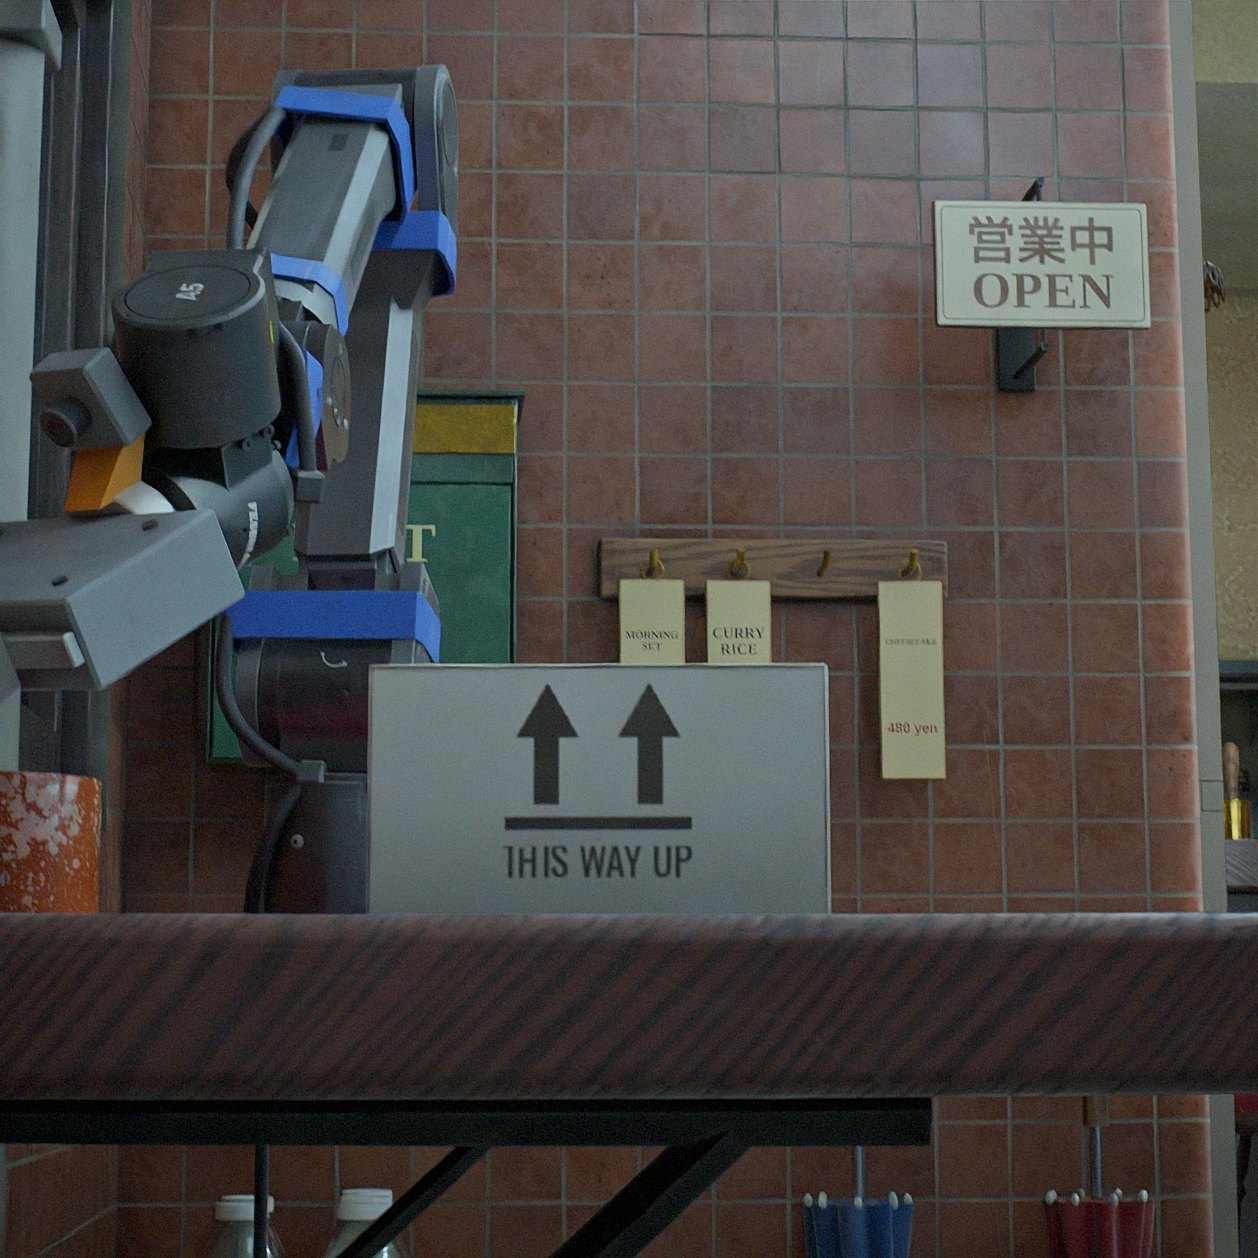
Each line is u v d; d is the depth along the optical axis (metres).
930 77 3.408
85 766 2.944
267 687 1.436
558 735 0.683
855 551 3.278
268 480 1.233
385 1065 0.602
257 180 3.335
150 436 1.214
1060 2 3.435
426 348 3.309
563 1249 0.690
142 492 1.203
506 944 0.608
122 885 3.143
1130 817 3.255
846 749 3.250
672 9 3.404
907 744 3.201
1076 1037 0.612
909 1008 0.611
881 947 0.613
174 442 1.209
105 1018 0.600
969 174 3.388
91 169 3.063
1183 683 3.288
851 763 3.248
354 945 0.606
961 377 3.340
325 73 1.555
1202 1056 0.612
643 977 0.609
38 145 1.744
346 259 1.394
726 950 0.611
